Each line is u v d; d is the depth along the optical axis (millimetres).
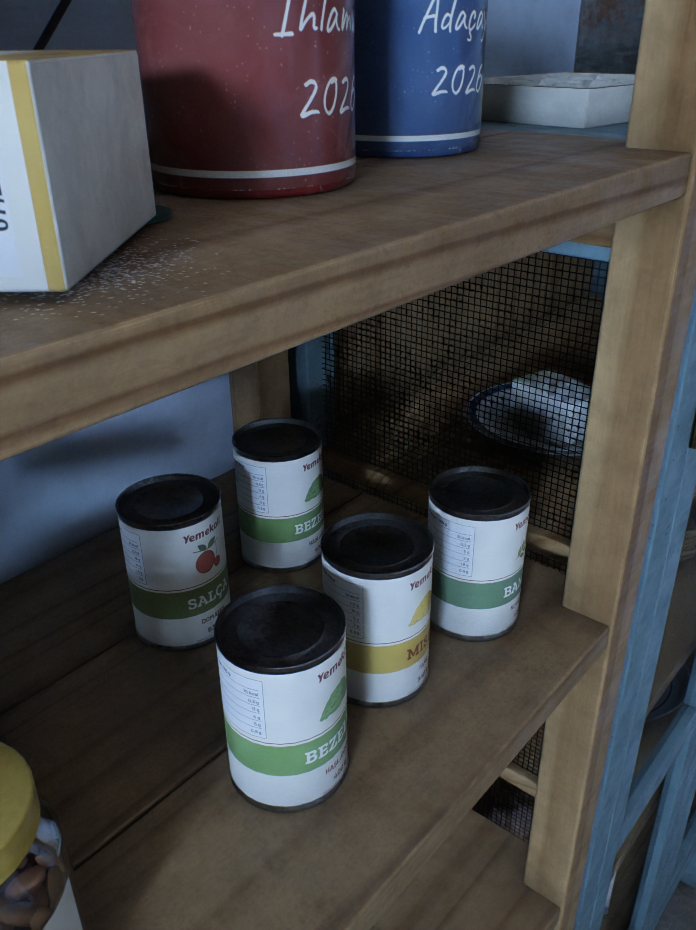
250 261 257
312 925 419
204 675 583
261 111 332
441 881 811
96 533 766
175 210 331
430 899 794
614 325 535
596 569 615
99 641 617
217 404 837
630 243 508
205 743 527
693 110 458
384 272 279
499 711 549
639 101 475
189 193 353
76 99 221
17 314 211
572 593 638
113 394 208
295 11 321
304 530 680
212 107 332
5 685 576
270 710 443
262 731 452
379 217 315
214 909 428
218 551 593
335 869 447
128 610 649
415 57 430
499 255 335
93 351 200
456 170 416
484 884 808
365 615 518
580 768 701
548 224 360
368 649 530
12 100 194
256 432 687
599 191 389
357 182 387
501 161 443
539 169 417
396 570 505
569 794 722
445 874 818
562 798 729
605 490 585
